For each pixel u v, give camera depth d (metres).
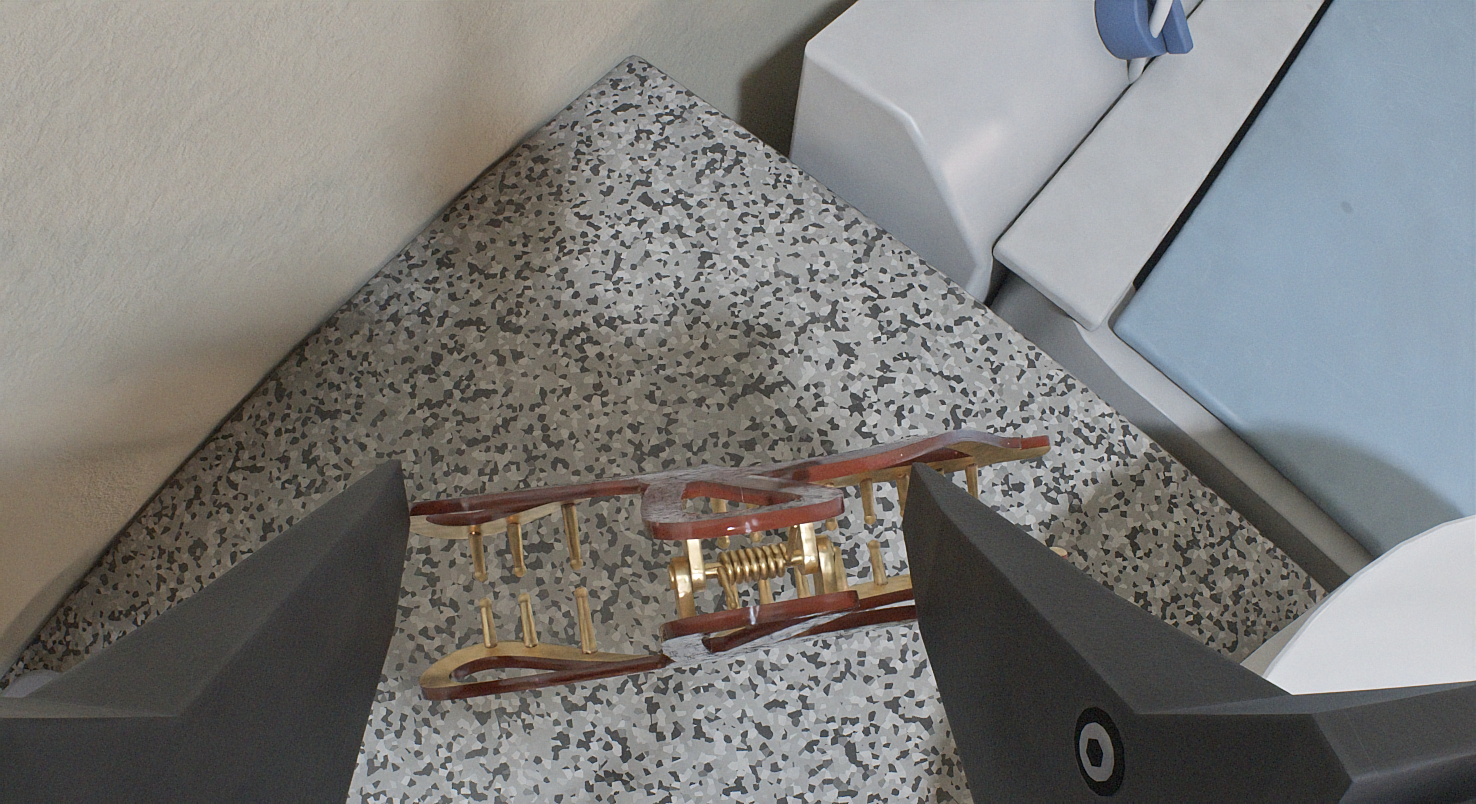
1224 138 0.402
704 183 0.374
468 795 0.292
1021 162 0.382
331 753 0.097
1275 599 0.330
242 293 0.300
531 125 0.380
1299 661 0.280
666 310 0.354
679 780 0.298
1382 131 0.416
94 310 0.244
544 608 0.315
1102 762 0.080
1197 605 0.327
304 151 0.281
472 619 0.312
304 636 0.091
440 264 0.356
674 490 0.116
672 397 0.343
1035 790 0.093
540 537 0.323
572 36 0.359
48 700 0.066
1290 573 0.333
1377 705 0.056
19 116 0.183
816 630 0.120
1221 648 0.322
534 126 0.382
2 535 0.258
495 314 0.350
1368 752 0.052
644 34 0.400
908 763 0.304
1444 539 0.223
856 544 0.329
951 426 0.345
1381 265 0.386
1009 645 0.098
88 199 0.218
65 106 0.193
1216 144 0.401
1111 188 0.387
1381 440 0.355
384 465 0.118
